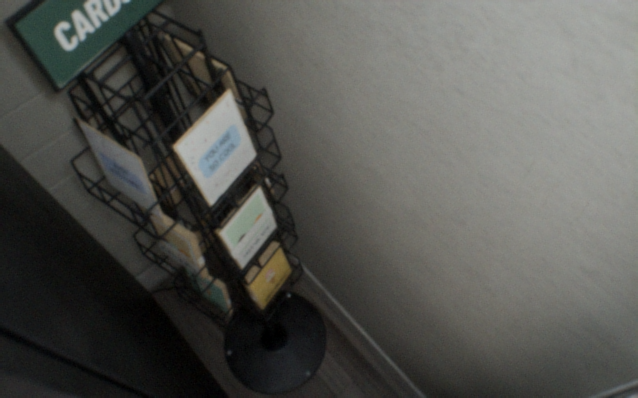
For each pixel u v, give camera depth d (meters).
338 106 0.867
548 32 0.455
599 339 0.693
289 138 1.161
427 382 1.561
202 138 0.705
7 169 0.925
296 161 1.225
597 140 0.487
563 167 0.545
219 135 0.732
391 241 1.065
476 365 1.131
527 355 0.898
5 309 0.397
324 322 1.959
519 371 0.969
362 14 0.654
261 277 1.146
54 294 0.575
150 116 0.628
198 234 1.197
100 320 0.705
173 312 1.995
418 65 0.629
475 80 0.567
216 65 0.729
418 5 0.563
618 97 0.441
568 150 0.524
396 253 1.086
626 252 0.550
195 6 1.106
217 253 0.925
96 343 0.588
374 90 0.744
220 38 1.108
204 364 1.805
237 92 0.776
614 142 0.473
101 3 0.563
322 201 1.260
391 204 0.948
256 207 0.949
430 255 0.954
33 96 1.150
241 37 1.013
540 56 0.478
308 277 1.933
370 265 1.280
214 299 1.200
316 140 1.041
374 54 0.688
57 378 0.402
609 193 0.517
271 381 1.849
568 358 0.792
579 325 0.710
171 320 1.980
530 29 0.468
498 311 0.880
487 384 1.152
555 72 0.476
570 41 0.443
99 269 1.088
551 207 0.601
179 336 1.699
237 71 1.154
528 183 0.606
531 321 0.810
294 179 1.329
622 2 0.387
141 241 1.799
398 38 0.627
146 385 0.670
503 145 0.598
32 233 0.711
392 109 0.738
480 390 1.217
